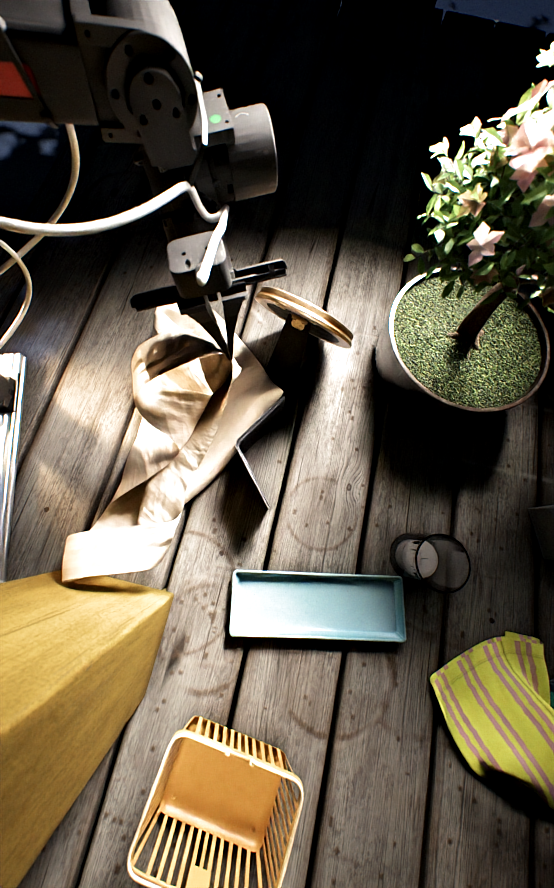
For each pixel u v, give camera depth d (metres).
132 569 0.418
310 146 0.757
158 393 0.462
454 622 0.508
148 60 0.207
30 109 0.216
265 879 0.419
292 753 0.455
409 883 0.425
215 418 0.465
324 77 0.820
